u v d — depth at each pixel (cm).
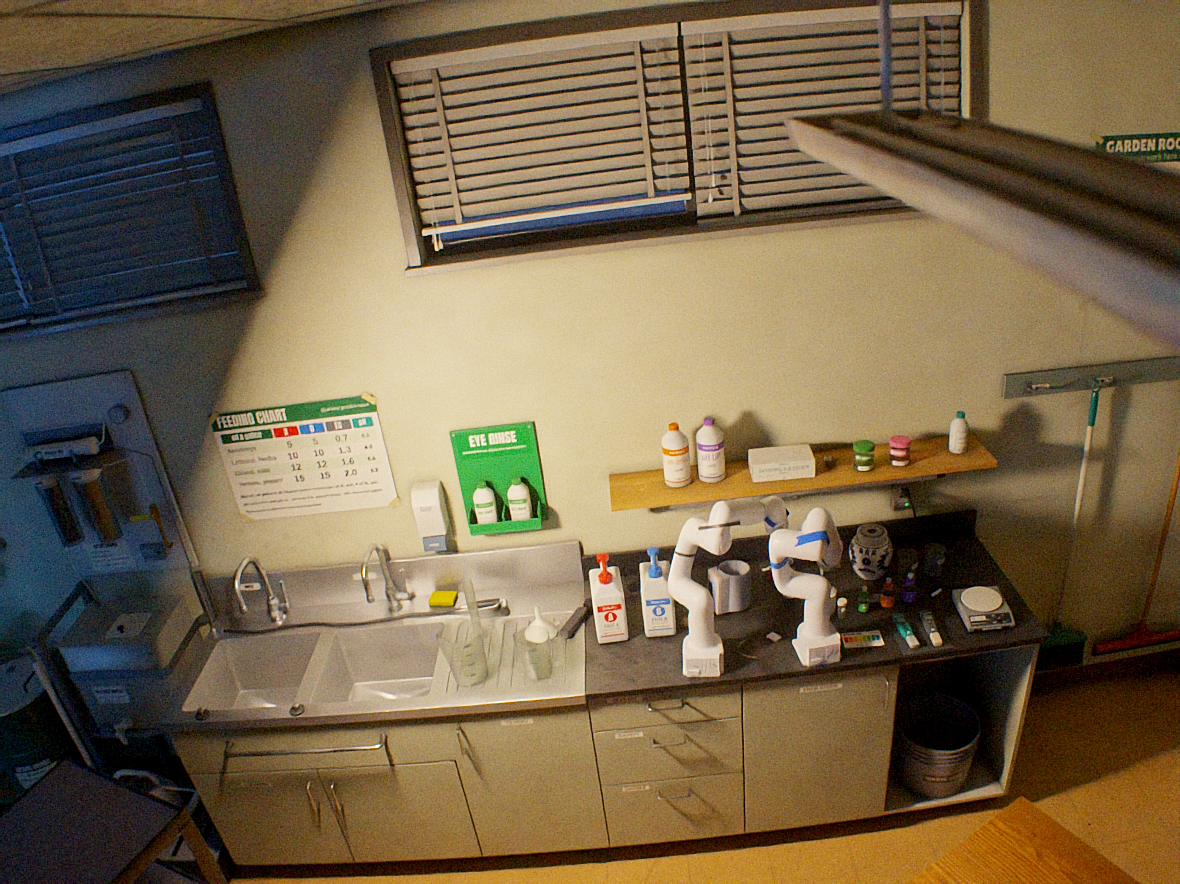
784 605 295.6
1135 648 339.3
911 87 254.6
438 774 287.1
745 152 265.4
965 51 247.2
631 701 272.1
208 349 287.7
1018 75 247.3
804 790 291.3
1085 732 329.2
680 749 281.7
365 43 245.3
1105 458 306.0
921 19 245.0
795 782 289.4
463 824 298.4
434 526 307.3
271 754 275.6
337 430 300.3
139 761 375.3
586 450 304.5
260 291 275.3
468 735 278.9
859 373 291.6
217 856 310.7
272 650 319.2
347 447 303.2
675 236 267.9
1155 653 348.5
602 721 275.9
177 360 289.3
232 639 317.1
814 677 268.3
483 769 285.9
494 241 281.9
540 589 323.7
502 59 252.4
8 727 308.6
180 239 276.1
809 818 297.9
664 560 322.2
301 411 297.1
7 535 321.6
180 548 320.8
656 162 267.5
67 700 307.1
